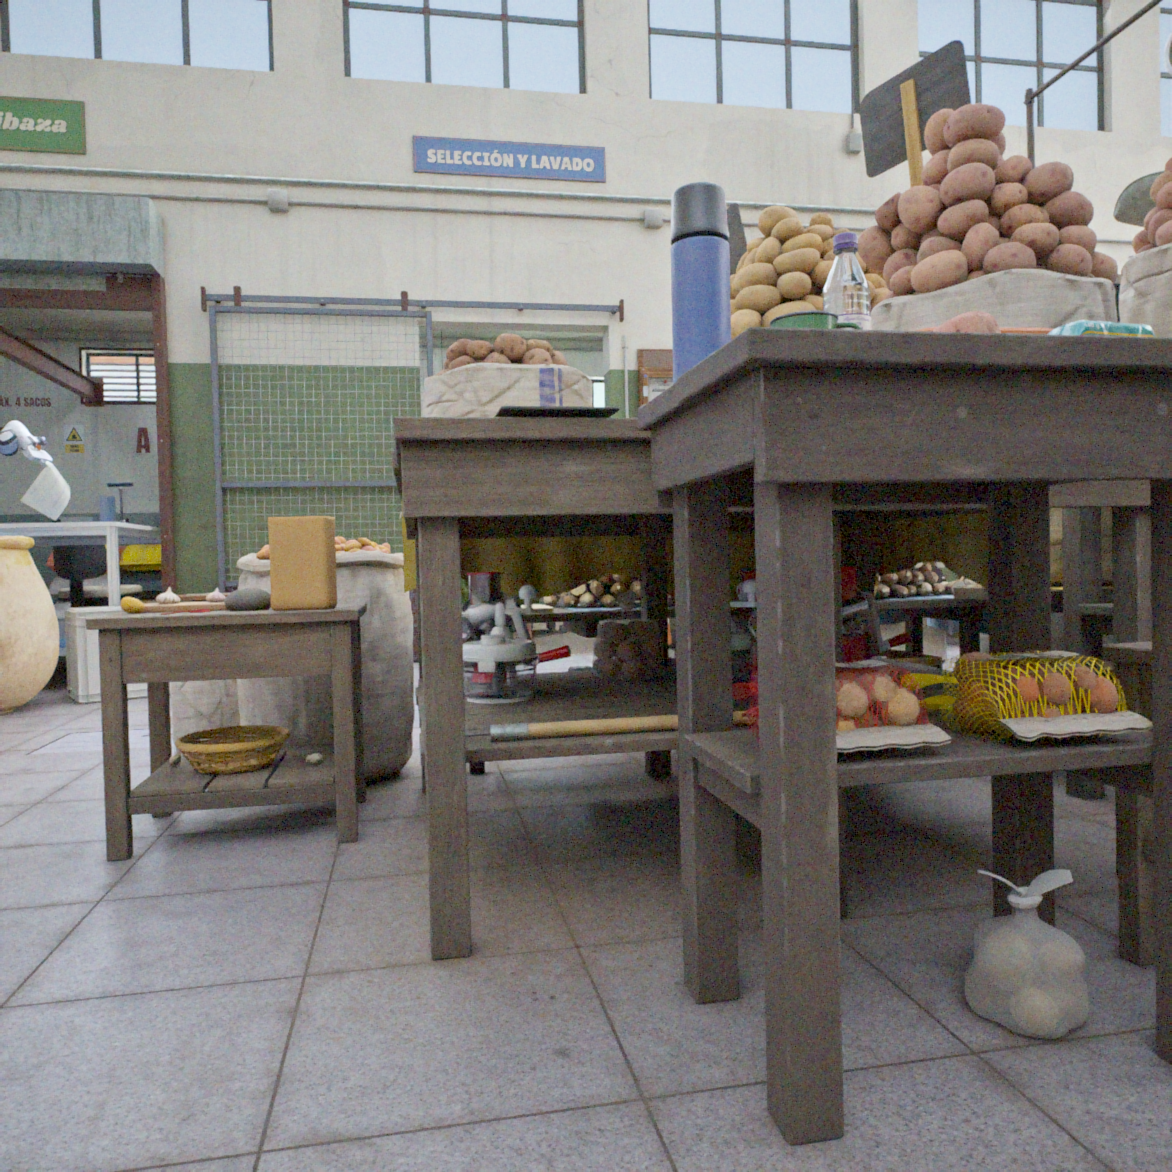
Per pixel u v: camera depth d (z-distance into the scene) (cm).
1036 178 157.8
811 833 89.5
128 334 894.0
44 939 145.8
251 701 239.3
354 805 193.3
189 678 187.1
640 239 579.0
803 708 89.1
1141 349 90.7
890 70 609.0
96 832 205.7
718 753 105.1
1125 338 90.3
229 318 533.7
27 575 386.6
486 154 558.7
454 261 557.5
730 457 94.1
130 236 496.2
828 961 90.1
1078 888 156.4
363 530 550.1
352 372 547.3
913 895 155.1
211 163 530.4
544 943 139.3
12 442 524.4
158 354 517.1
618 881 165.6
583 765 261.1
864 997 119.7
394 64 558.2
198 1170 88.5
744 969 128.8
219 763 206.8
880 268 178.2
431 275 555.0
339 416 540.9
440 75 563.5
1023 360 88.3
